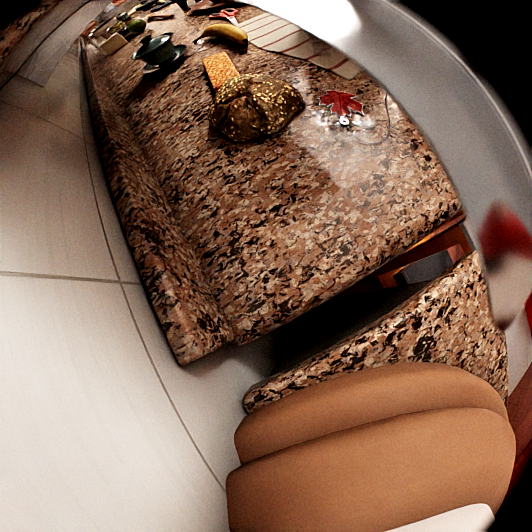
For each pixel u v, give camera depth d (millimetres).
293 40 172
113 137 199
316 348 318
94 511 53
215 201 230
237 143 219
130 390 112
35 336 77
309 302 200
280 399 183
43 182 111
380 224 167
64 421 70
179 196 247
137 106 287
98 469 69
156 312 162
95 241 143
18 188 89
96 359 103
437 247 304
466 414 65
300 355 336
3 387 52
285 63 186
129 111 294
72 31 68
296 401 159
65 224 121
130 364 122
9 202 81
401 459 74
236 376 232
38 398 65
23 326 73
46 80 120
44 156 117
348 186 177
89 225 144
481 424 52
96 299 122
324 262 190
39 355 75
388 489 66
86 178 162
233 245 223
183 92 249
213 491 113
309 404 147
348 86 158
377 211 167
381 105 145
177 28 268
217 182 229
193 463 117
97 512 54
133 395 112
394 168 154
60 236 114
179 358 155
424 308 137
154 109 270
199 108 238
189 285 187
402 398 112
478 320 107
